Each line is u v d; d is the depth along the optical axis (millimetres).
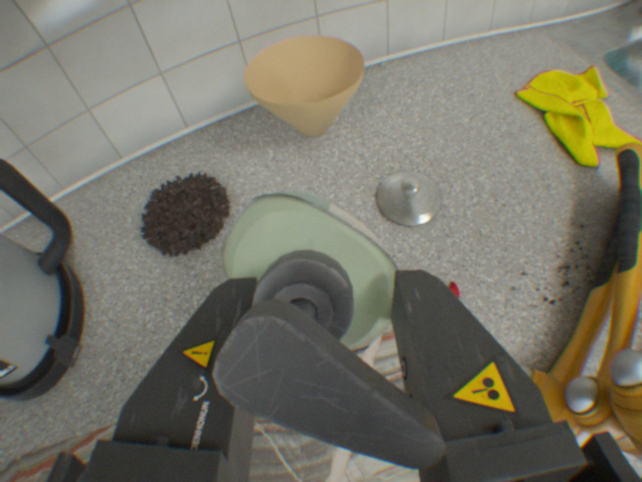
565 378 261
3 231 465
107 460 75
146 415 95
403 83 496
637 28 535
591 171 394
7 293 282
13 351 291
